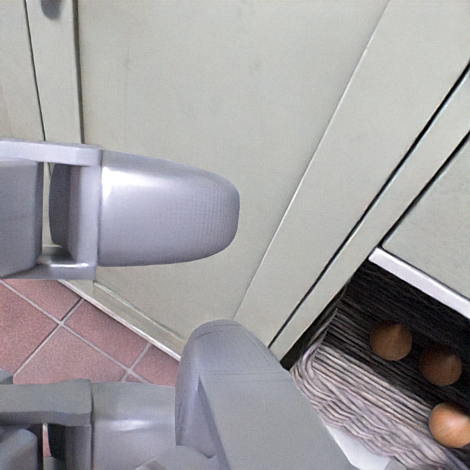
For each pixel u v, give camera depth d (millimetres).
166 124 391
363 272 896
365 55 258
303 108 311
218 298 550
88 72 395
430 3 222
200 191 92
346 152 311
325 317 693
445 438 686
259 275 463
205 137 378
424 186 297
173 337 689
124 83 382
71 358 776
